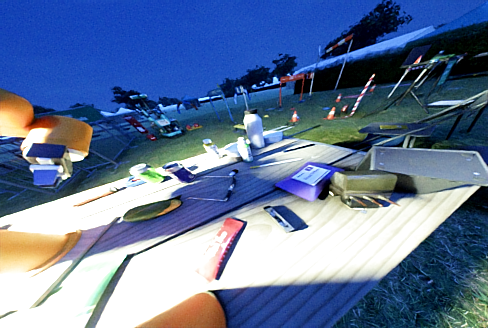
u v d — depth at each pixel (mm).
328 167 336
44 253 244
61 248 265
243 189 350
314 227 226
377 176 200
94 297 184
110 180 1901
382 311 461
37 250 238
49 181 206
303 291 160
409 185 233
